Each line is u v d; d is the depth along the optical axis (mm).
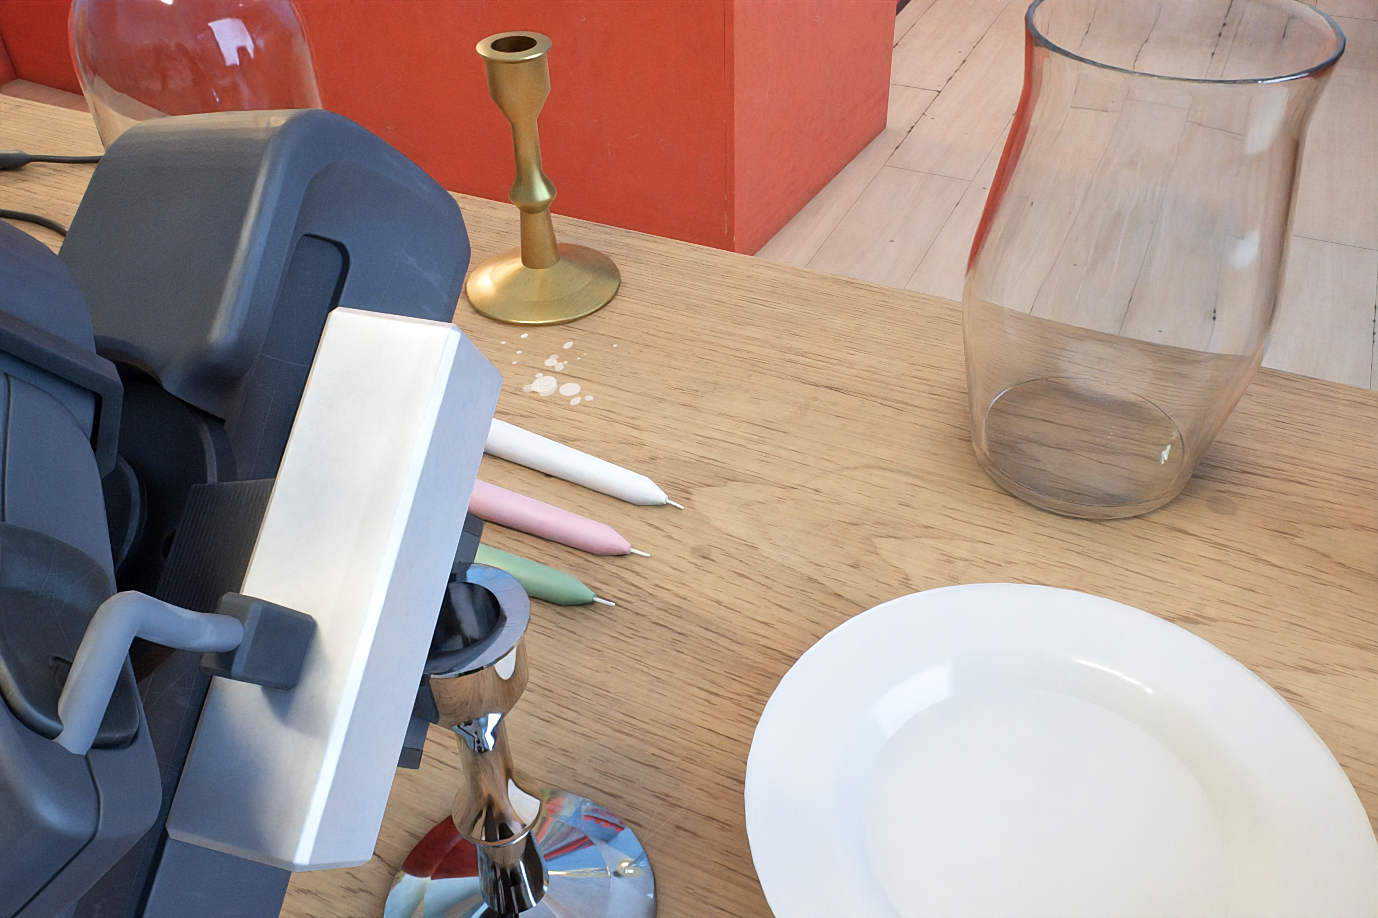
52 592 152
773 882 365
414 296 271
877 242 2259
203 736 184
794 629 471
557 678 454
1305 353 1943
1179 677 425
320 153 232
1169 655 432
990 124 2654
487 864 349
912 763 414
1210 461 543
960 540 507
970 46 3017
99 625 142
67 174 805
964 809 400
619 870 383
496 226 733
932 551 503
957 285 2133
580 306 650
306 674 184
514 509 513
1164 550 500
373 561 187
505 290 657
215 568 198
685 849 396
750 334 634
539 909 363
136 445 223
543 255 654
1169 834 390
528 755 427
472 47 2189
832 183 2452
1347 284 2102
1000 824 395
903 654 437
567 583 479
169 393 223
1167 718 419
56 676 143
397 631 193
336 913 382
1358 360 1924
